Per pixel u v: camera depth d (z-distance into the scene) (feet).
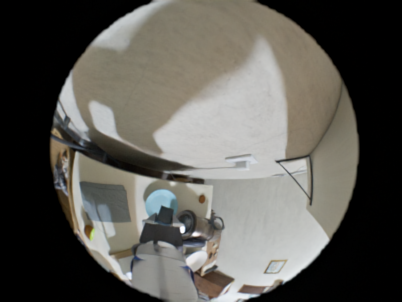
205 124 0.449
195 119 0.418
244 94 0.260
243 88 0.239
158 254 0.188
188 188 1.213
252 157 0.774
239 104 0.305
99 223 0.294
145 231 0.349
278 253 1.311
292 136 0.420
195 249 0.998
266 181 3.162
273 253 1.469
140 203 0.730
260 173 2.013
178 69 0.197
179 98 0.304
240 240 2.777
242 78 0.207
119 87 0.213
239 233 2.983
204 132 0.521
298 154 0.671
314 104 0.169
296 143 0.484
